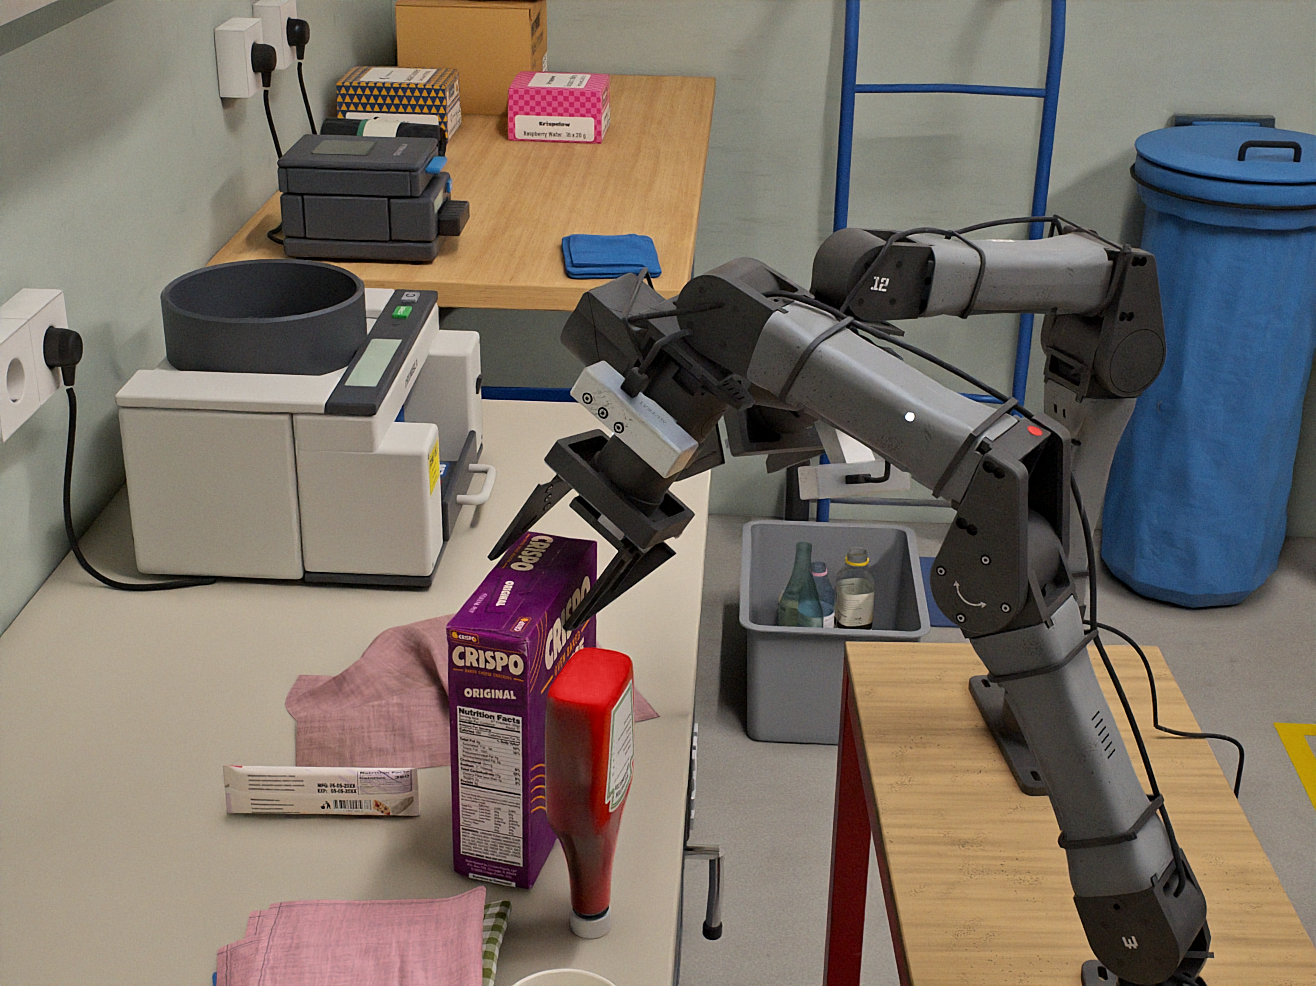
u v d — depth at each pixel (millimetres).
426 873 1322
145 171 1986
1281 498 3252
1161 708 1666
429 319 1910
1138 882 1161
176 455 1679
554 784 1176
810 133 3334
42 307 1616
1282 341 3081
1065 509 1169
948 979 1315
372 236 2200
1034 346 3481
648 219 2416
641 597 1722
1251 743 2907
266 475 1682
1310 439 3526
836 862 1841
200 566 1726
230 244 2282
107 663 1594
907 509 3641
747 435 1405
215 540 1714
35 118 1680
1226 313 3057
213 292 1850
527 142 2803
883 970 2383
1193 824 1498
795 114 3321
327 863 1331
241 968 1208
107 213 1874
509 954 1240
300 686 1560
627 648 1631
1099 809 1162
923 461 1144
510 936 1257
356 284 1806
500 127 2892
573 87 2782
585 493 1268
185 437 1670
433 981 1187
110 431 1906
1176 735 1624
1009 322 3463
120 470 1941
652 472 1264
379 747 1471
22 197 1657
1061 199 3358
